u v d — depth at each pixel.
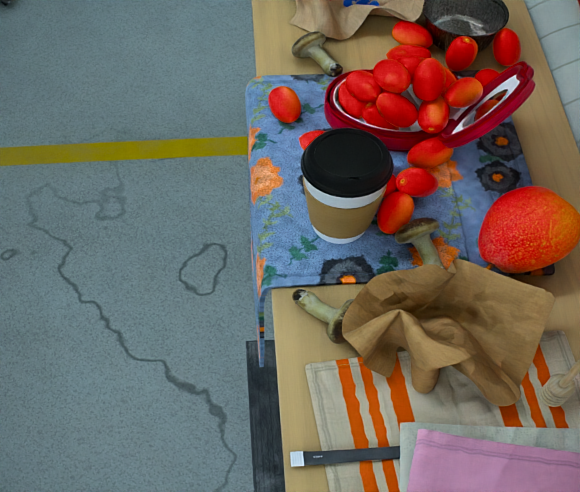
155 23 2.184
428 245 0.680
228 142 1.960
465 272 0.665
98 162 1.924
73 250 1.791
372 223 0.713
